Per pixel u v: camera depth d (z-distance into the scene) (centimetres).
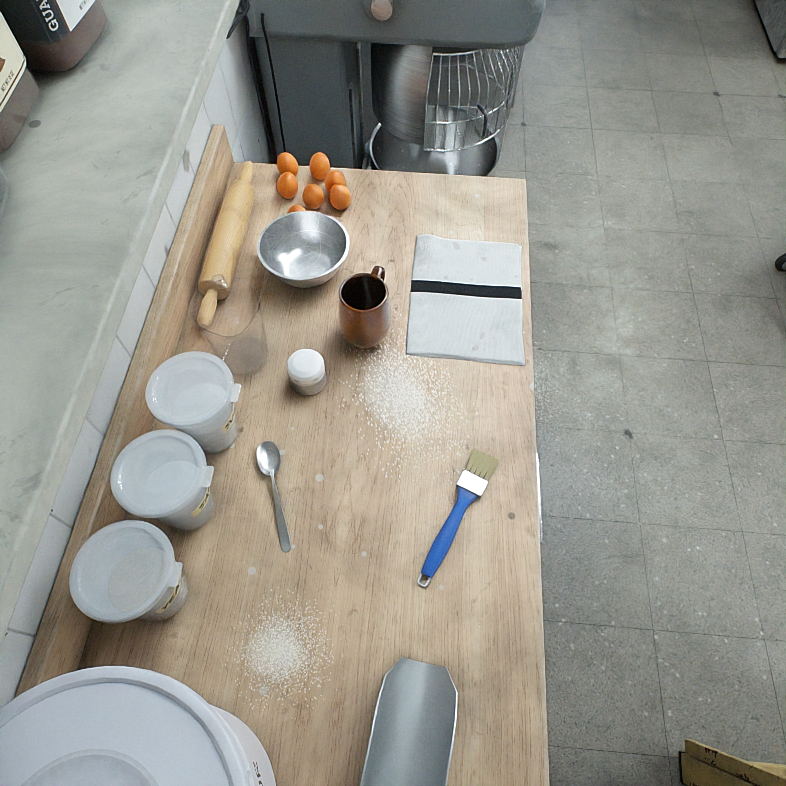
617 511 183.8
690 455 193.0
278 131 158.3
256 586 87.0
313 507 92.9
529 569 88.4
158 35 54.1
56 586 78.2
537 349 212.6
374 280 100.8
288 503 93.2
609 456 192.7
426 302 111.9
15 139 46.7
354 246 119.0
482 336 108.3
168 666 81.8
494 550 89.7
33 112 48.9
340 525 91.5
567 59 296.1
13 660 71.8
